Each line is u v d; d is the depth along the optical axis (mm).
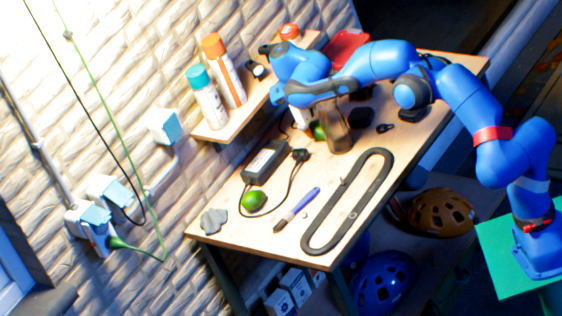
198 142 4700
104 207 4368
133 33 4395
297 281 5007
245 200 4611
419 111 4681
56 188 4280
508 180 4159
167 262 4704
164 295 4722
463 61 4835
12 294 4346
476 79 4196
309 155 4744
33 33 4106
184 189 4698
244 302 5037
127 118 4441
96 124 4352
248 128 4874
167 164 4616
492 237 4510
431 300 5214
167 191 4636
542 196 4260
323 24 5068
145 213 4584
